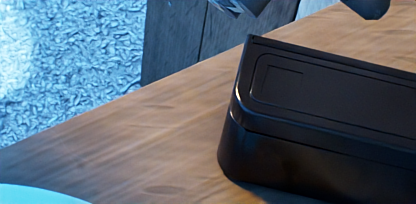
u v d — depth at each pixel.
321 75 0.488
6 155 0.501
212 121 0.528
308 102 0.478
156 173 0.506
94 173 0.502
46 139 0.509
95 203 0.492
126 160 0.508
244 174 0.502
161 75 1.421
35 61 1.549
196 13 1.227
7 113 1.490
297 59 0.492
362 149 0.475
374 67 0.495
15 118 1.486
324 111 0.476
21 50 1.557
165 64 1.390
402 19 0.585
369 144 0.471
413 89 0.491
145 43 1.426
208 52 1.241
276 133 0.477
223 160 0.504
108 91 1.534
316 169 0.490
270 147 0.485
